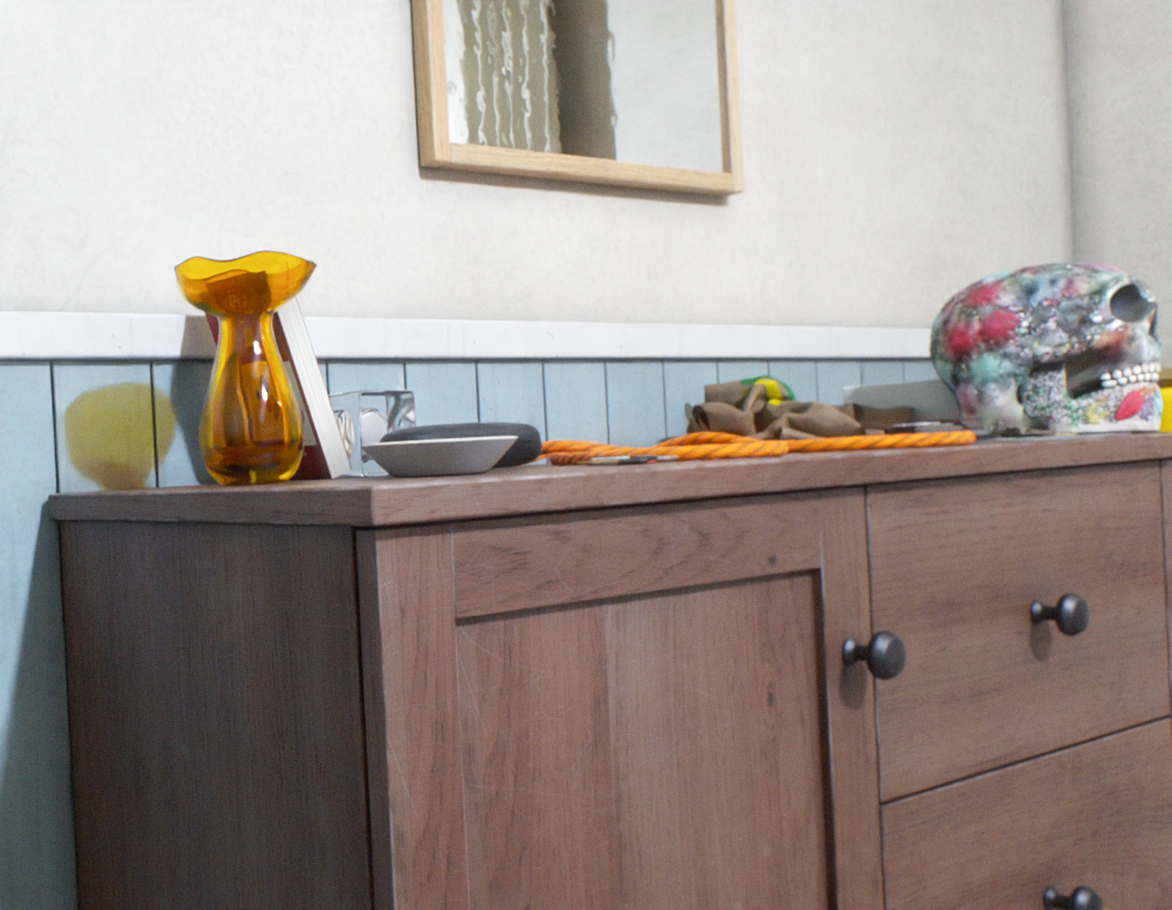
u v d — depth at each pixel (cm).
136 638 88.2
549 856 70.0
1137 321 107.8
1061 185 180.9
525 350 124.7
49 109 101.3
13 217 99.6
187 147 107.7
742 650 78.7
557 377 128.5
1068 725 96.8
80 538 96.0
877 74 158.6
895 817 85.2
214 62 109.2
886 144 159.3
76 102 102.5
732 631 78.2
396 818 63.6
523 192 127.4
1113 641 100.6
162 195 106.4
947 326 117.6
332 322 112.8
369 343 114.9
